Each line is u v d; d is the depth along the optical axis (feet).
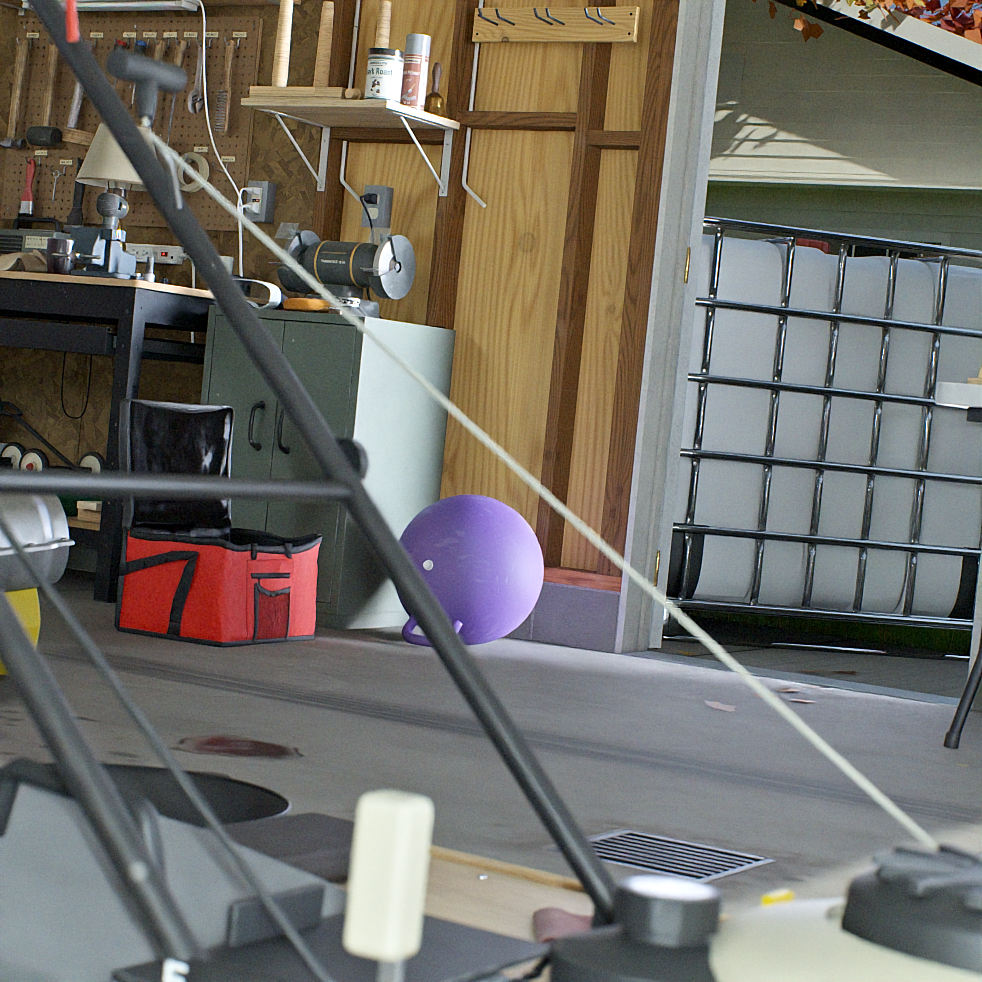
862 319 20.899
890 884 3.892
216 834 4.056
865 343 21.051
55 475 4.625
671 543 20.648
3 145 22.315
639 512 19.045
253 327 5.727
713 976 3.907
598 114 19.411
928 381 21.215
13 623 4.180
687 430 20.621
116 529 19.148
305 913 4.852
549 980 4.039
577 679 16.893
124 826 4.035
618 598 19.034
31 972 4.395
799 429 20.917
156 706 13.379
